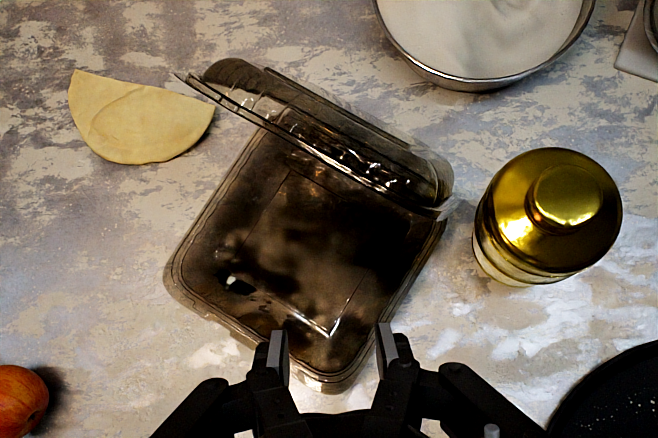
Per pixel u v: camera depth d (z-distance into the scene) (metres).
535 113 0.680
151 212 0.698
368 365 0.640
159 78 0.733
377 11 0.645
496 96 0.689
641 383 0.611
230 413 0.244
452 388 0.235
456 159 0.677
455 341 0.637
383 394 0.222
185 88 0.726
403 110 0.695
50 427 0.658
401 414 0.210
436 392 0.244
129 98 0.703
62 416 0.659
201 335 0.662
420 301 0.649
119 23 0.753
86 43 0.751
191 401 0.236
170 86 0.729
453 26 0.615
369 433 0.196
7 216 0.714
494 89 0.679
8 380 0.613
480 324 0.639
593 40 0.691
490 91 0.690
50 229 0.705
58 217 0.708
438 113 0.690
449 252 0.657
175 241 0.689
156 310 0.673
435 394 0.244
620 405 0.609
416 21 0.622
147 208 0.699
